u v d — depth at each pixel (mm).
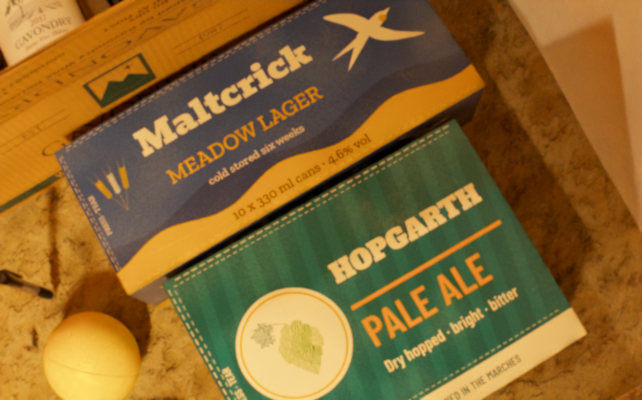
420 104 751
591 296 836
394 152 743
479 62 890
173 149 750
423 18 768
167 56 752
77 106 744
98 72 710
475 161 739
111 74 726
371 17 769
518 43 892
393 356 707
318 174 741
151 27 655
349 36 766
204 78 762
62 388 754
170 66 772
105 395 759
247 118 753
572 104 868
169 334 839
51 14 734
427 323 712
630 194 829
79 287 852
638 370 819
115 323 784
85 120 778
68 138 792
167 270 727
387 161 742
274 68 762
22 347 840
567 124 872
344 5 773
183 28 721
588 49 770
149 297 776
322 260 726
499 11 900
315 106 754
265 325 716
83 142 754
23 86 596
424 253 724
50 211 868
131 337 790
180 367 831
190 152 749
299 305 718
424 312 714
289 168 743
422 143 744
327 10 772
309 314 717
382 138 746
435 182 736
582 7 738
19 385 831
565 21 790
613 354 821
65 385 750
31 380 831
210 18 729
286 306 718
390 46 763
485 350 706
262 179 742
